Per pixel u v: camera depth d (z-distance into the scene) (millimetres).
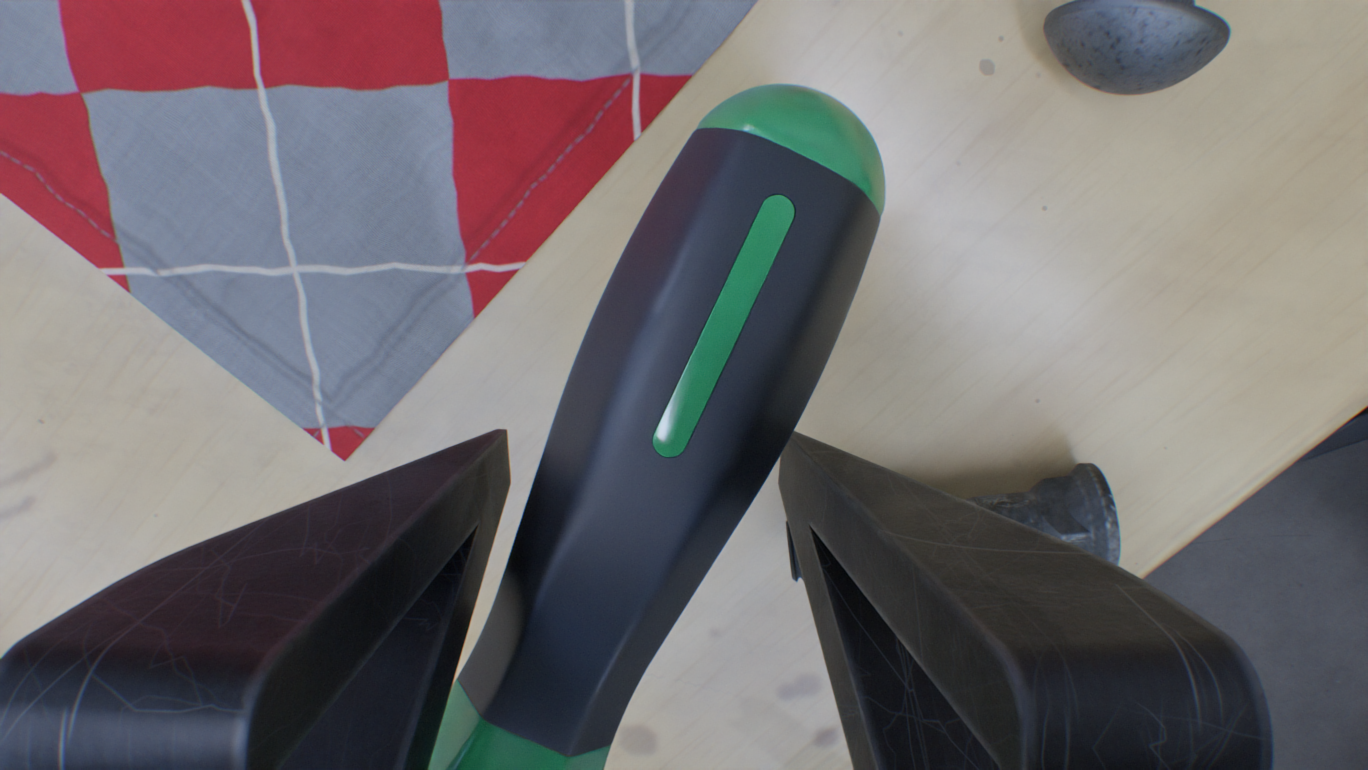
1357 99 193
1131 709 72
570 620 123
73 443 228
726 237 119
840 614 121
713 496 122
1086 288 208
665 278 120
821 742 253
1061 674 73
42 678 69
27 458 230
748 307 119
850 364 216
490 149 200
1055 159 199
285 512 102
